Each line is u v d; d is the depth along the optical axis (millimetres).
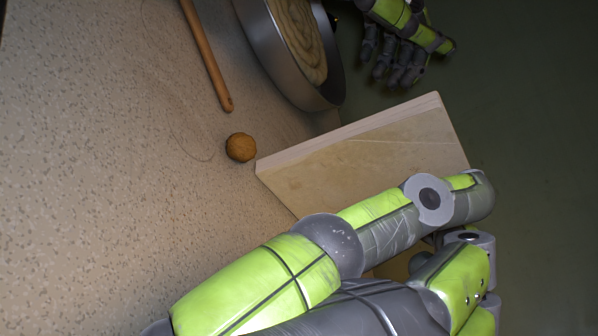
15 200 266
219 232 436
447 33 915
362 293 112
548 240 719
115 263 315
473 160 812
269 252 114
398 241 131
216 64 517
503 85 830
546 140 767
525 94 807
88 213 309
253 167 539
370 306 106
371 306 106
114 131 355
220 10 598
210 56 510
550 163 753
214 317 99
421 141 496
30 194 276
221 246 431
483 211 148
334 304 107
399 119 473
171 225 379
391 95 928
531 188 754
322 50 843
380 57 509
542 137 772
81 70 345
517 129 794
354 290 113
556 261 705
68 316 272
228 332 97
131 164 360
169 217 380
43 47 320
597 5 799
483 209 147
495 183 782
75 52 346
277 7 677
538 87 801
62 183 298
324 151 507
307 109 741
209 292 104
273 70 658
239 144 480
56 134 306
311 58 757
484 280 141
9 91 286
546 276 705
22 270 257
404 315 108
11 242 256
